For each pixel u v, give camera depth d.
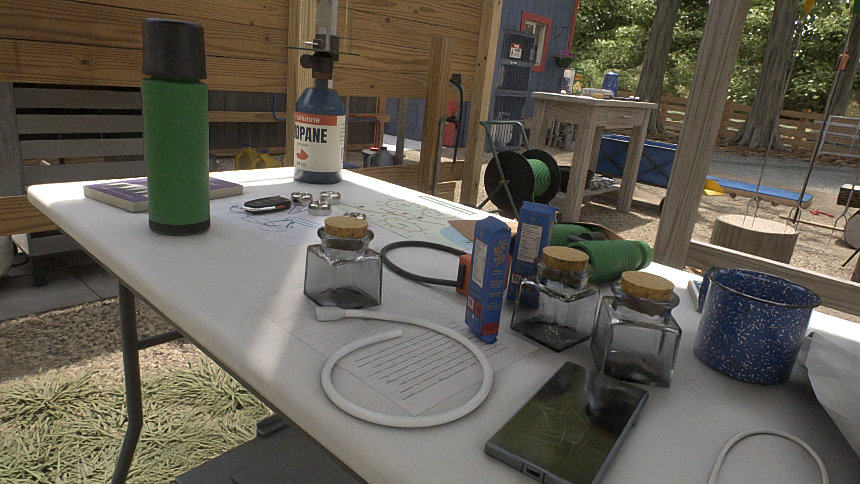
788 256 2.685
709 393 0.467
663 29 12.834
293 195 0.915
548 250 0.526
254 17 2.427
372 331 0.514
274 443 0.941
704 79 1.690
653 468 0.366
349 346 0.469
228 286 0.579
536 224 0.573
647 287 0.454
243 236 0.739
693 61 34.916
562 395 0.424
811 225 4.906
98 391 1.589
